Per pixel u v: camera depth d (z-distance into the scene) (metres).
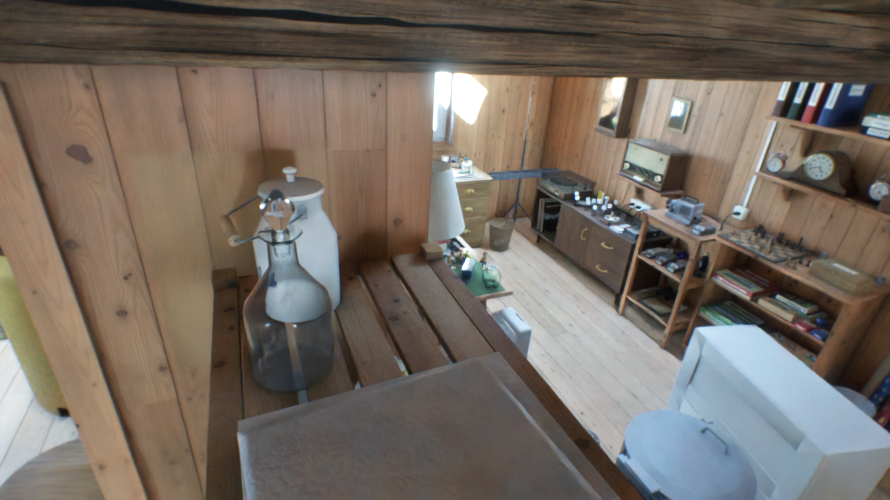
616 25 0.968
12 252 0.738
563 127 4.830
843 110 2.408
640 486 1.446
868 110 2.465
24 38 0.616
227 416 0.573
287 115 0.827
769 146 2.953
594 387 3.000
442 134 4.636
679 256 3.482
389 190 0.970
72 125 0.711
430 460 0.490
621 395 2.952
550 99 4.961
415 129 0.934
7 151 0.681
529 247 4.798
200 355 0.961
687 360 2.398
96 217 0.777
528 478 0.479
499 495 0.459
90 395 0.888
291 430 0.512
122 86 0.715
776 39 1.163
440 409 0.554
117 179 0.765
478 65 0.880
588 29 0.942
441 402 0.564
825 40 1.244
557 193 4.369
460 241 3.148
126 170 0.765
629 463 1.491
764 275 3.073
